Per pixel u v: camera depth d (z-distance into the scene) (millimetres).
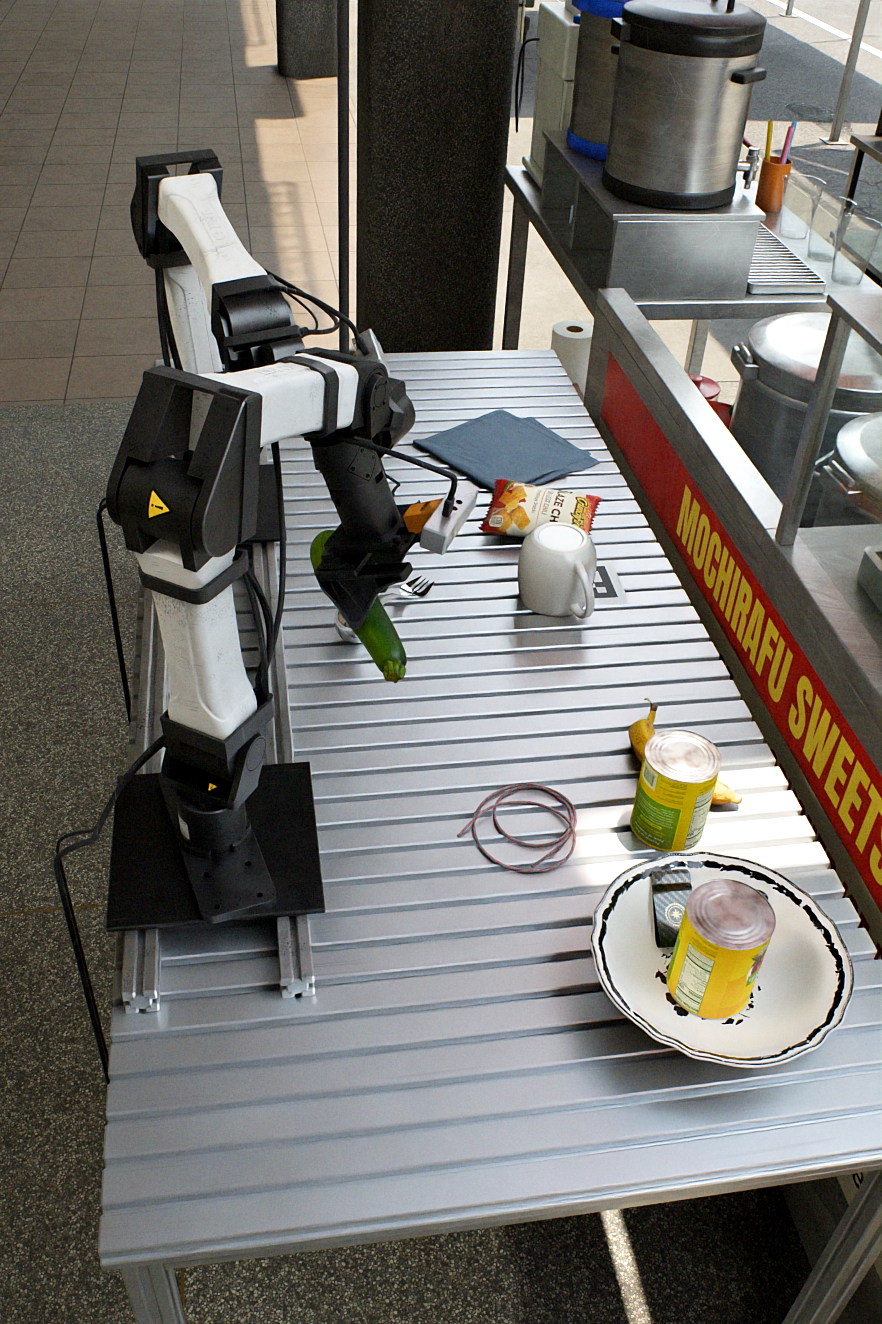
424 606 1512
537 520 1616
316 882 1104
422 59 2751
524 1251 1629
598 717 1360
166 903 1076
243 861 1106
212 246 1283
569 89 2542
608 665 1442
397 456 1088
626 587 1566
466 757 1298
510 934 1112
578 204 2391
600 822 1231
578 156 2421
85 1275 1573
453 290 3122
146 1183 906
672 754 1168
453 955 1090
